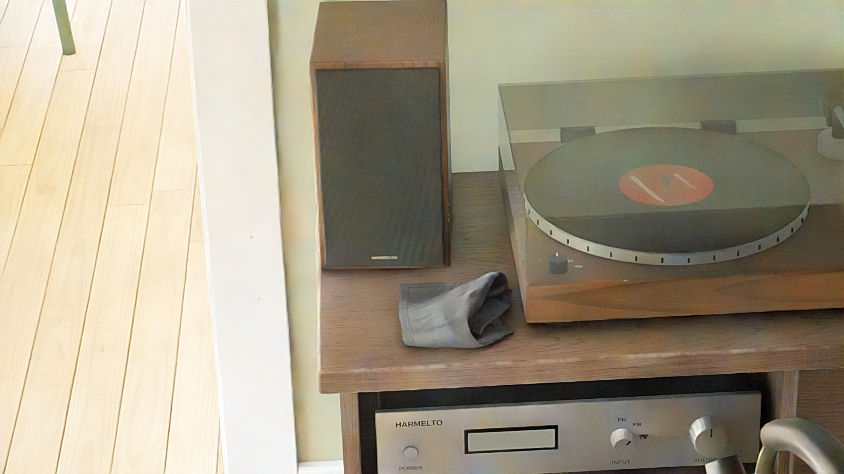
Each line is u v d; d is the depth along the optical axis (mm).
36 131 4114
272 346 2603
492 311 2132
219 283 2559
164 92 4267
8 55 4469
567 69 2474
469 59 2462
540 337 2111
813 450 1383
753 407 2180
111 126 4125
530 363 2073
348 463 2163
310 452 2699
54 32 4579
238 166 2489
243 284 2562
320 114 2160
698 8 2447
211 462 3052
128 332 3398
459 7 2432
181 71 4363
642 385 2198
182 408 3187
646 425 2184
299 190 2528
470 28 2444
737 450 2203
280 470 2687
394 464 2190
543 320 2103
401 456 2186
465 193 2408
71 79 4342
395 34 2203
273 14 2424
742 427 2191
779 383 2160
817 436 1391
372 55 2154
